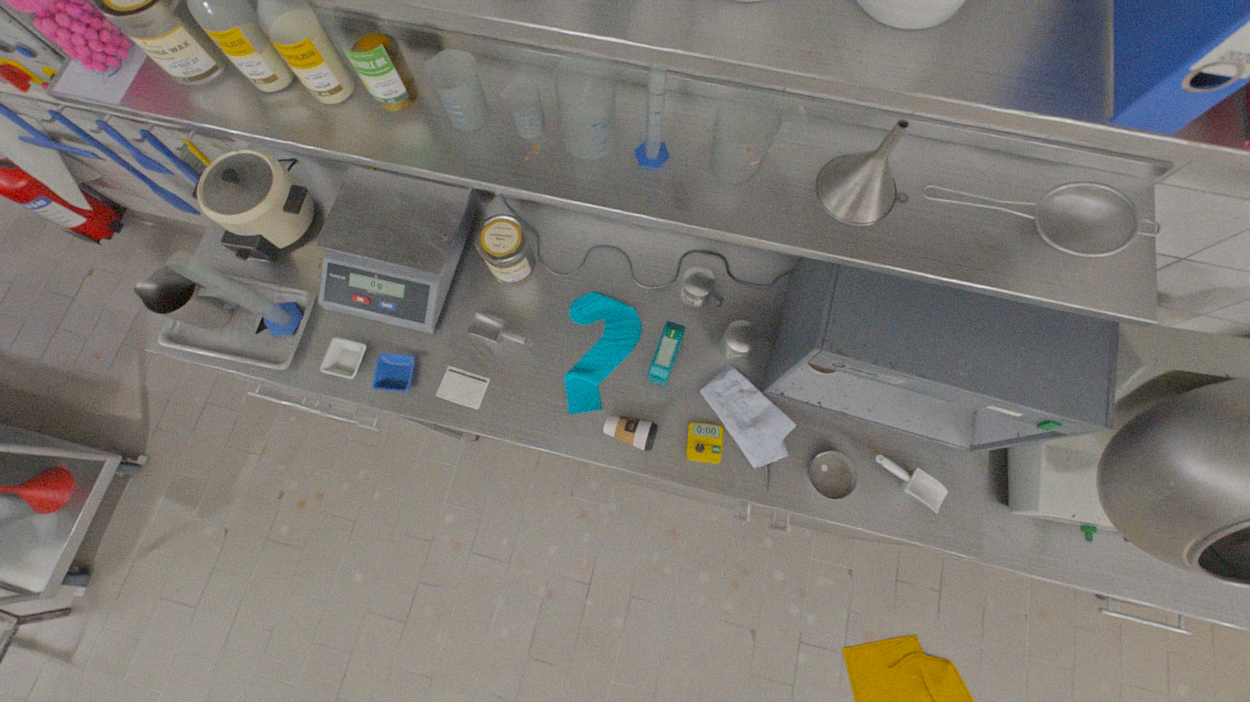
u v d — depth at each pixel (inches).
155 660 75.57
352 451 82.91
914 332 34.52
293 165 54.68
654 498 79.95
